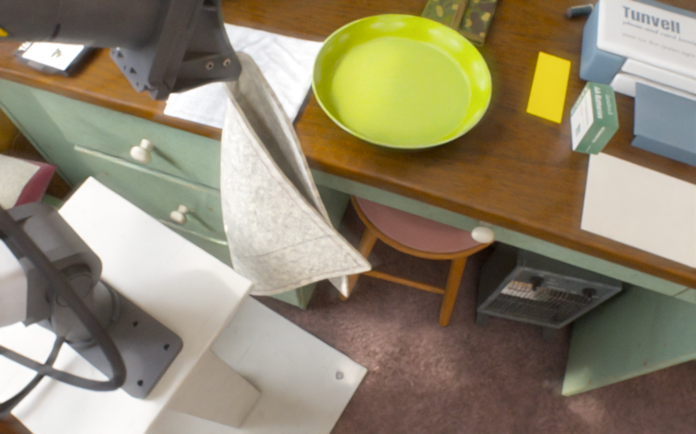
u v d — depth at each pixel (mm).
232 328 1195
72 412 413
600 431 1081
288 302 1145
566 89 574
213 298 464
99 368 422
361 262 545
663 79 526
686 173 519
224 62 345
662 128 511
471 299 1239
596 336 1042
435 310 1226
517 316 1170
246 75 384
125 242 491
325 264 567
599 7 559
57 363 433
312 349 1171
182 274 475
